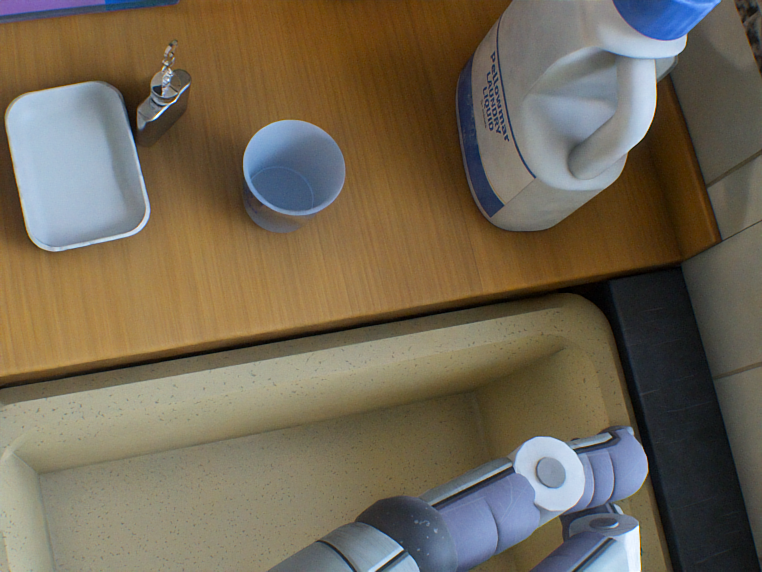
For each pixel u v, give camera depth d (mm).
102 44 713
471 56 749
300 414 819
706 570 741
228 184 710
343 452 921
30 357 642
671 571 742
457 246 742
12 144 657
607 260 772
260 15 752
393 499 192
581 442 213
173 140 708
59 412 651
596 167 635
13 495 638
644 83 576
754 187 698
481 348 743
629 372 776
